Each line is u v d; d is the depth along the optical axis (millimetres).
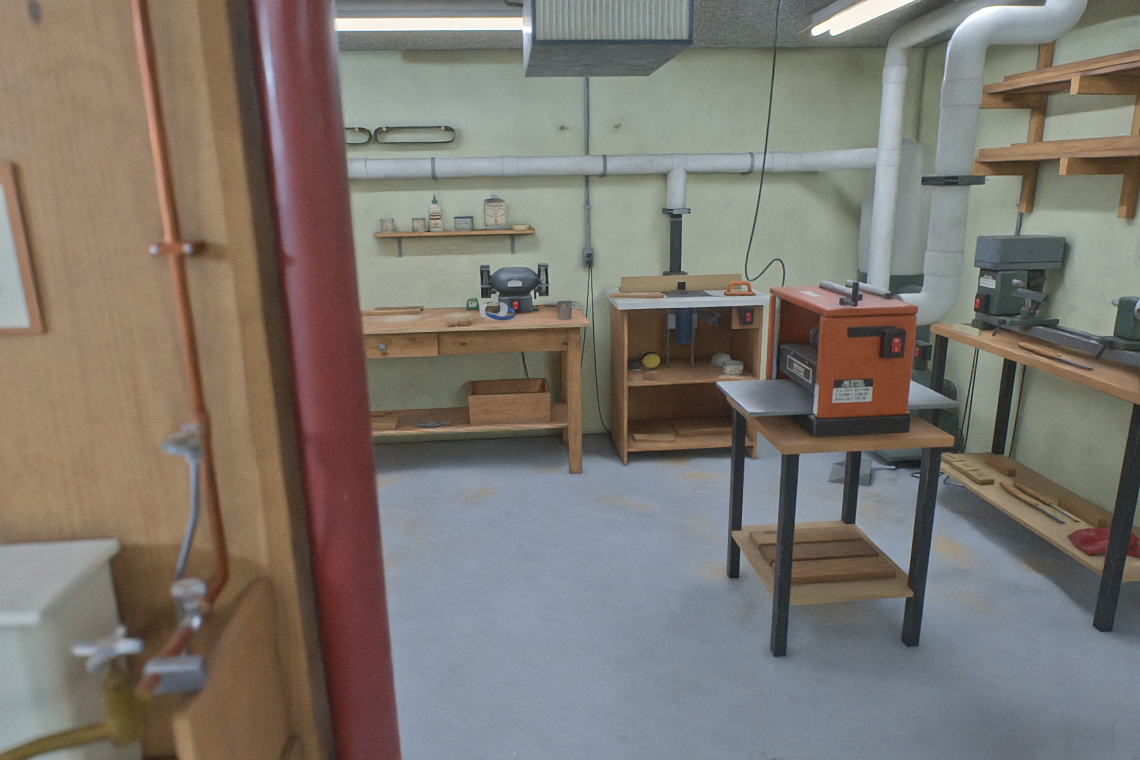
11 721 809
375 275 4099
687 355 4291
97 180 857
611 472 3840
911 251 3823
